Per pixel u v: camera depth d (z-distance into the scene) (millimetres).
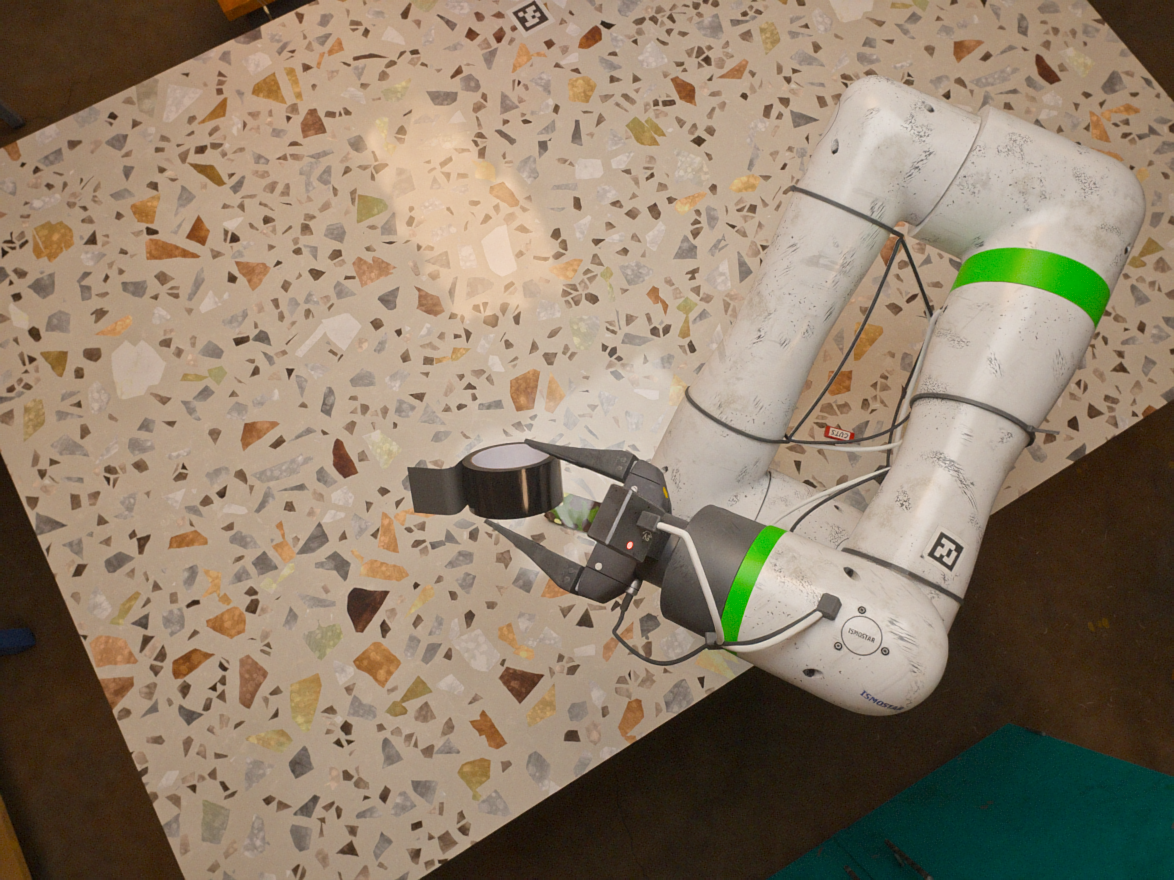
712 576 487
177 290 1045
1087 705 1619
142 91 1113
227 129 1101
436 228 1070
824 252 639
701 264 1062
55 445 996
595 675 940
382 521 979
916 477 580
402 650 944
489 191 1083
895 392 1024
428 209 1076
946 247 640
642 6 1154
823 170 629
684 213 1079
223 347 1028
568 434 1006
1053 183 571
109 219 1068
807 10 1156
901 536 564
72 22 1964
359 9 1148
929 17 1155
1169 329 1048
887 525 575
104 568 962
